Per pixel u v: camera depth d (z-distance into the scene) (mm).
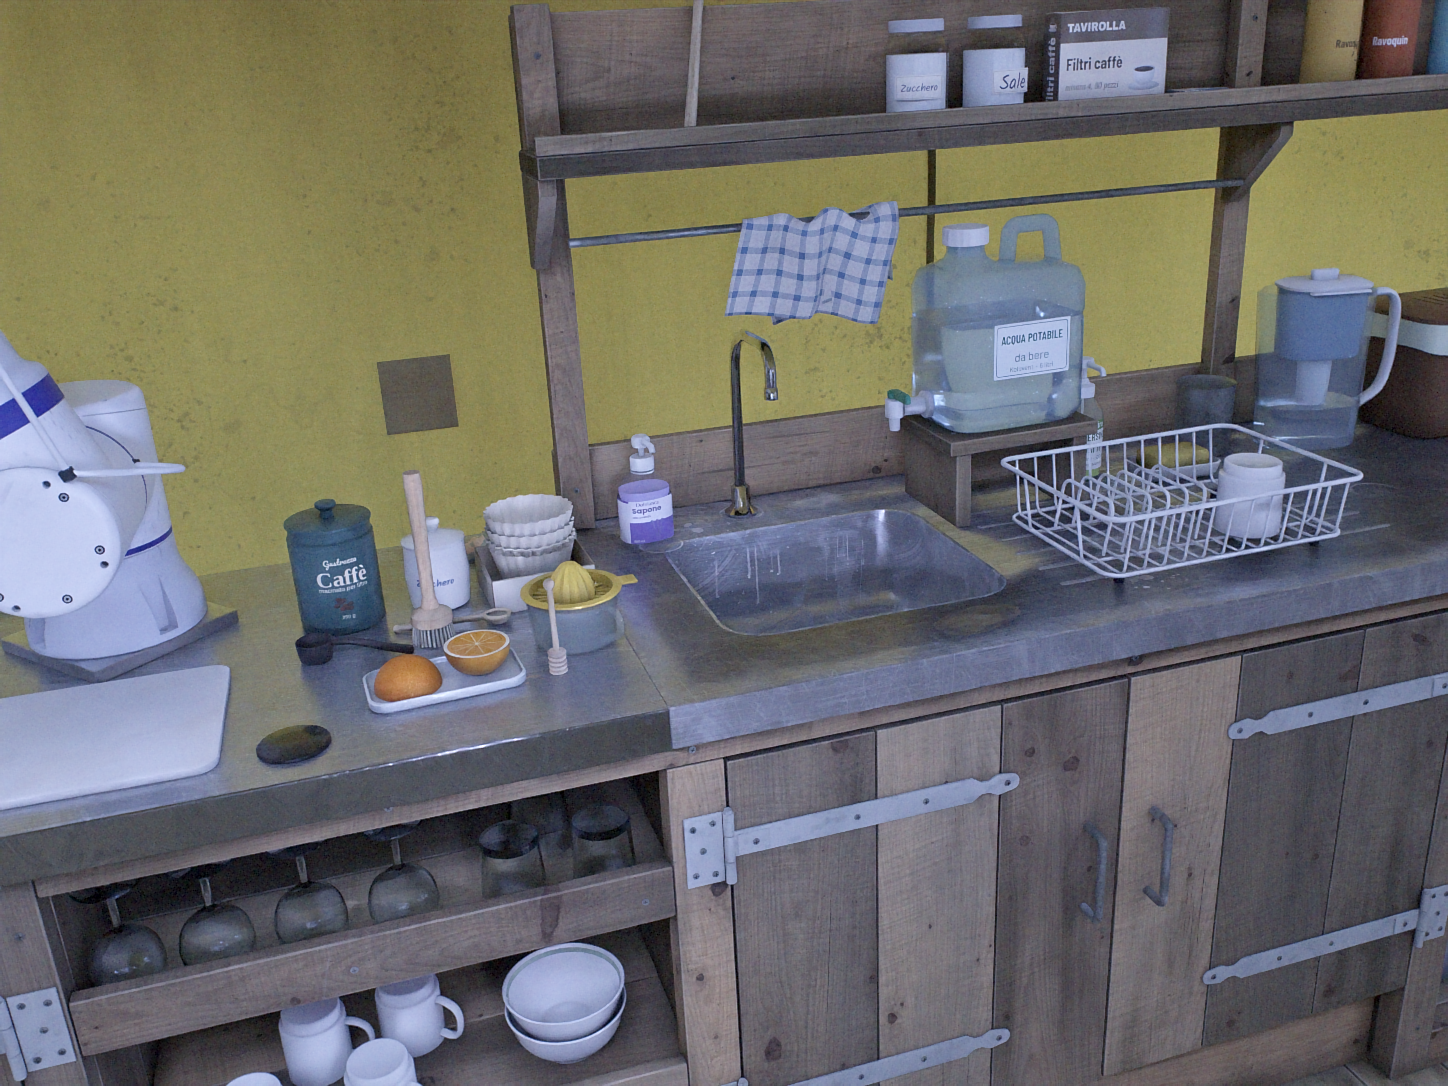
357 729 1342
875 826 1526
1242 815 1705
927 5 1792
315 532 1511
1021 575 1634
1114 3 1874
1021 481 1967
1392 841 1811
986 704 1527
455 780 1305
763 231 1732
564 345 1762
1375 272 2286
